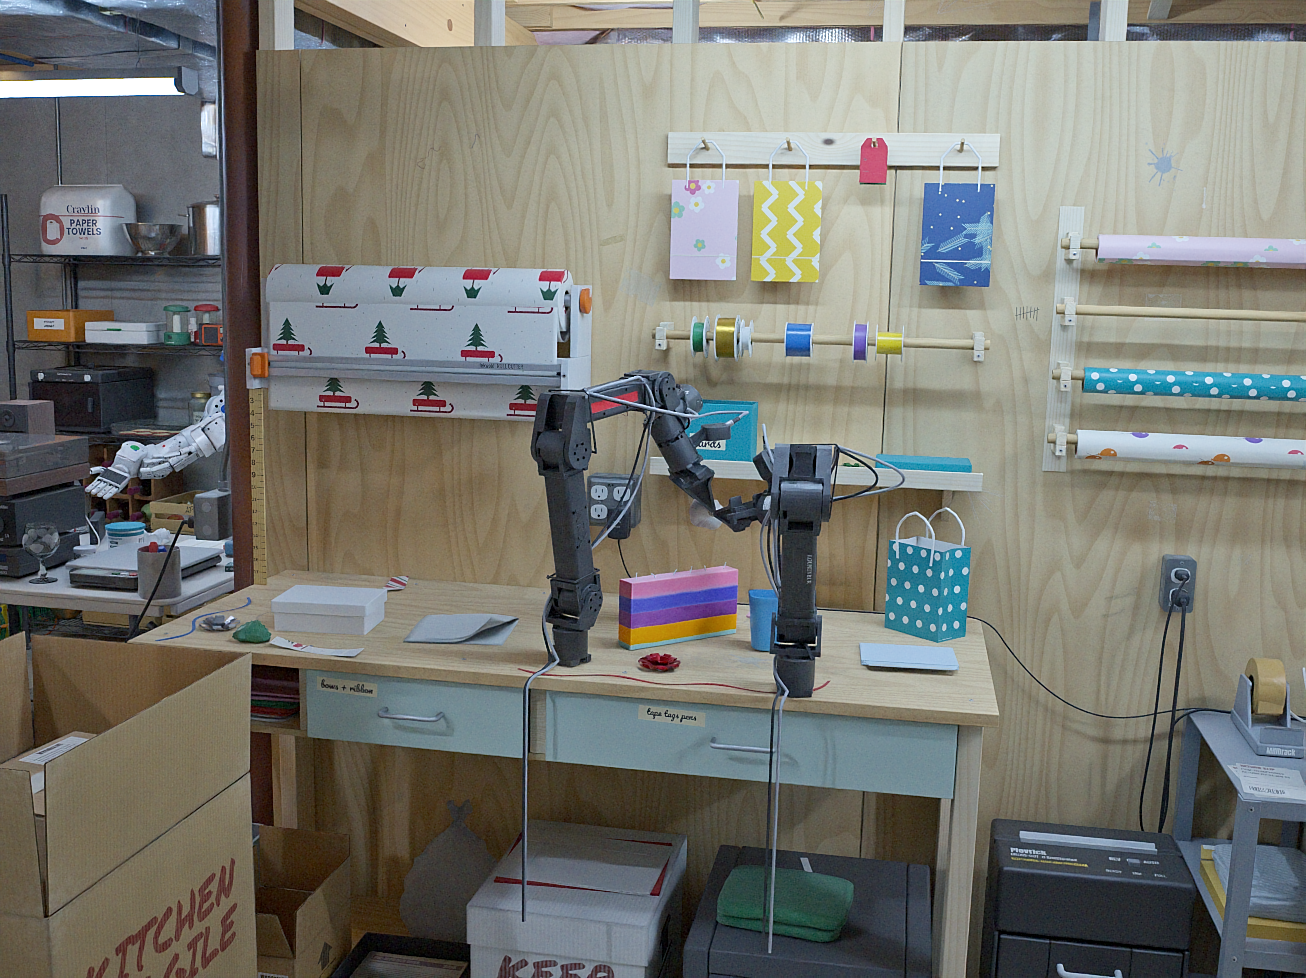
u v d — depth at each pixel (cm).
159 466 386.5
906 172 245.7
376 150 265.2
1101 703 253.6
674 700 207.1
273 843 261.2
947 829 253.6
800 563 193.9
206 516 285.9
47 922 157.5
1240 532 243.7
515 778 280.5
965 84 241.2
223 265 283.4
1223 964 209.2
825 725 204.5
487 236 263.4
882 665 217.7
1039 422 247.9
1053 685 254.9
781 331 254.8
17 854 156.3
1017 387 247.7
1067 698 254.8
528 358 250.3
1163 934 224.7
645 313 259.5
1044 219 242.1
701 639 235.5
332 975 247.7
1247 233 235.5
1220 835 253.0
